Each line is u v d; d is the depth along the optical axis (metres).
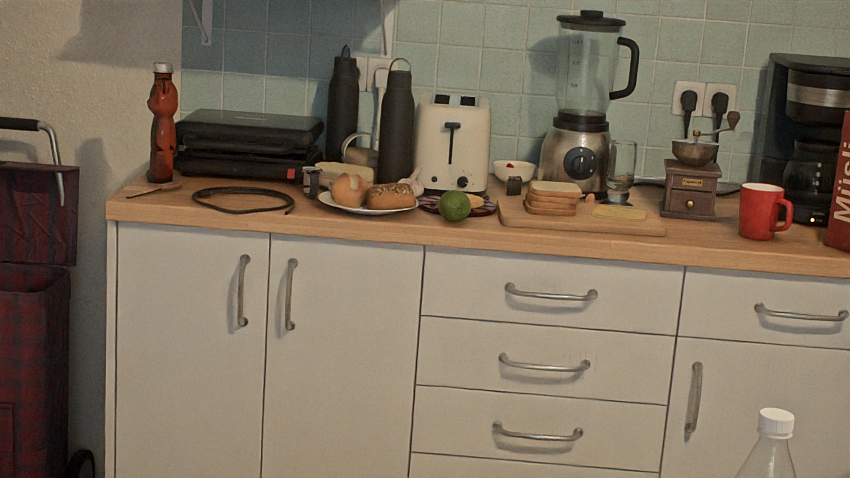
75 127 2.976
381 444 2.505
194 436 2.522
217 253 2.429
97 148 2.985
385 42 2.827
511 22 2.863
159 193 2.486
